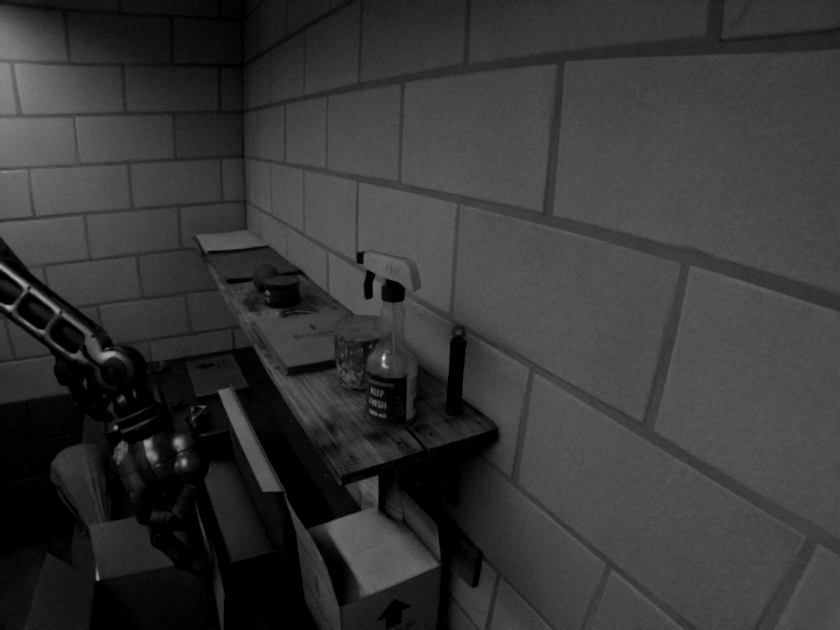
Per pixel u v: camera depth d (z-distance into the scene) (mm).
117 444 1576
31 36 1578
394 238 991
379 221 1038
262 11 1669
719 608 460
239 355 2322
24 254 1789
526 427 719
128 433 738
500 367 751
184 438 779
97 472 1264
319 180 1320
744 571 433
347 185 1159
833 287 345
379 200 1026
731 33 378
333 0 1100
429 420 777
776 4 342
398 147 928
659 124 463
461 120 746
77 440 2116
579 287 594
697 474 477
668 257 483
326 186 1280
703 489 472
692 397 476
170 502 808
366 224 1096
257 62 1791
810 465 373
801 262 365
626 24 471
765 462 410
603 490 597
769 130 370
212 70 1956
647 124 475
